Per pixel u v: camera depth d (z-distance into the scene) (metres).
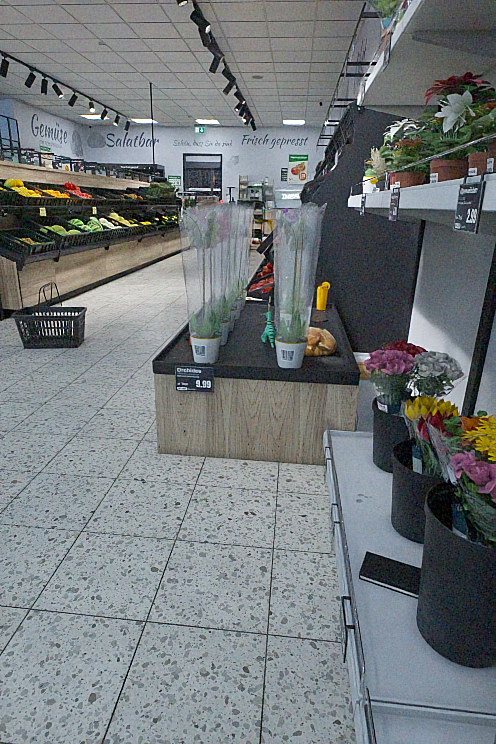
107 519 1.512
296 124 13.727
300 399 1.767
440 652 0.920
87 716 0.934
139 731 0.910
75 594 1.222
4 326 3.750
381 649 0.934
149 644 1.089
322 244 2.796
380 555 1.166
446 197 0.854
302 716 0.944
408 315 2.622
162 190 8.332
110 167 7.389
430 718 0.805
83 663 1.041
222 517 1.535
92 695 0.974
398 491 1.224
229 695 0.981
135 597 1.217
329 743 0.898
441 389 1.404
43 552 1.364
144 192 8.262
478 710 0.803
